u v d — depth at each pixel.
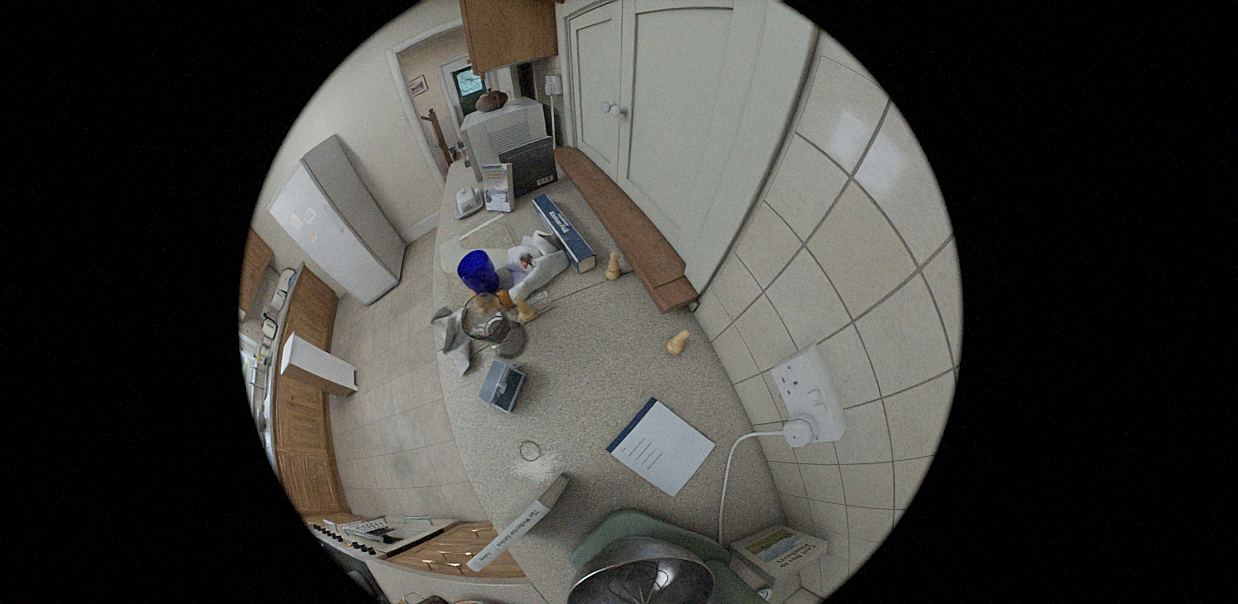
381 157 0.988
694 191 0.352
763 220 0.235
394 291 1.669
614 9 0.143
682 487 0.351
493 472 0.364
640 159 0.461
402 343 1.432
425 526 0.607
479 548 0.461
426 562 0.241
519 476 0.365
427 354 1.400
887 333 0.093
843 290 0.149
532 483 0.360
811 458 0.217
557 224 0.583
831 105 0.057
